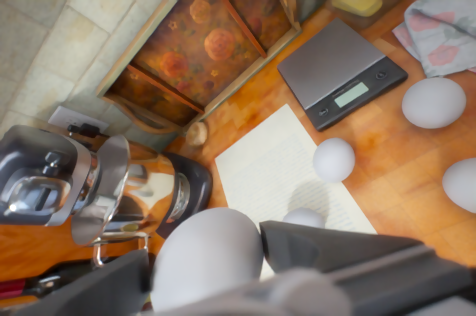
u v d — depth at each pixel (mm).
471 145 255
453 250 236
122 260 103
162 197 387
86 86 466
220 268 98
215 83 557
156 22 376
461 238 235
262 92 505
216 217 116
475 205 201
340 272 59
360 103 337
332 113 358
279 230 109
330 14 458
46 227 490
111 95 476
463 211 241
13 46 370
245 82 552
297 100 415
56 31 373
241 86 559
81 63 427
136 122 494
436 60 299
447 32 289
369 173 311
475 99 267
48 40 380
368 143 326
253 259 108
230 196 456
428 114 247
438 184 262
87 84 463
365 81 342
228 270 98
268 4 443
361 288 54
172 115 595
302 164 379
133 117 491
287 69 449
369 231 287
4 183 244
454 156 261
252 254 108
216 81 553
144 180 357
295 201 364
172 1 359
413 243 68
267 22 473
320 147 312
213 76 538
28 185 238
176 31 425
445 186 223
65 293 76
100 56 429
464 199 205
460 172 205
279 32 502
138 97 515
